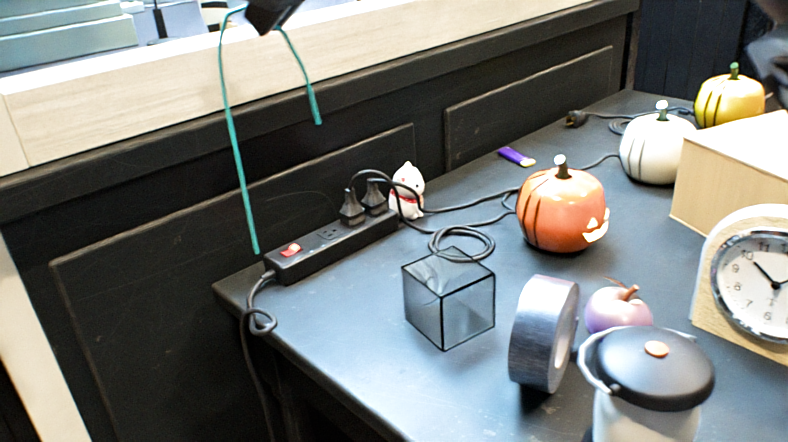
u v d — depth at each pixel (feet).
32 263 2.328
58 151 2.267
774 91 0.950
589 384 2.096
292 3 1.207
